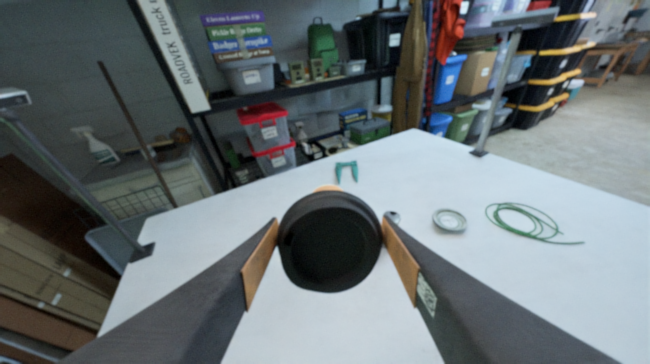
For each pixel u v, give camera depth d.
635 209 0.588
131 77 1.466
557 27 2.459
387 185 0.820
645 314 0.382
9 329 0.957
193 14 1.465
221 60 1.224
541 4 2.263
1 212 1.100
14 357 0.976
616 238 0.519
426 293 0.088
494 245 0.543
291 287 0.508
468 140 2.796
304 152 1.803
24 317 1.020
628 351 0.343
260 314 0.462
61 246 1.308
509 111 2.936
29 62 1.229
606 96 4.016
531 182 0.739
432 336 0.084
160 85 1.558
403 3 2.140
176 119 1.701
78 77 1.349
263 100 1.367
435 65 1.931
